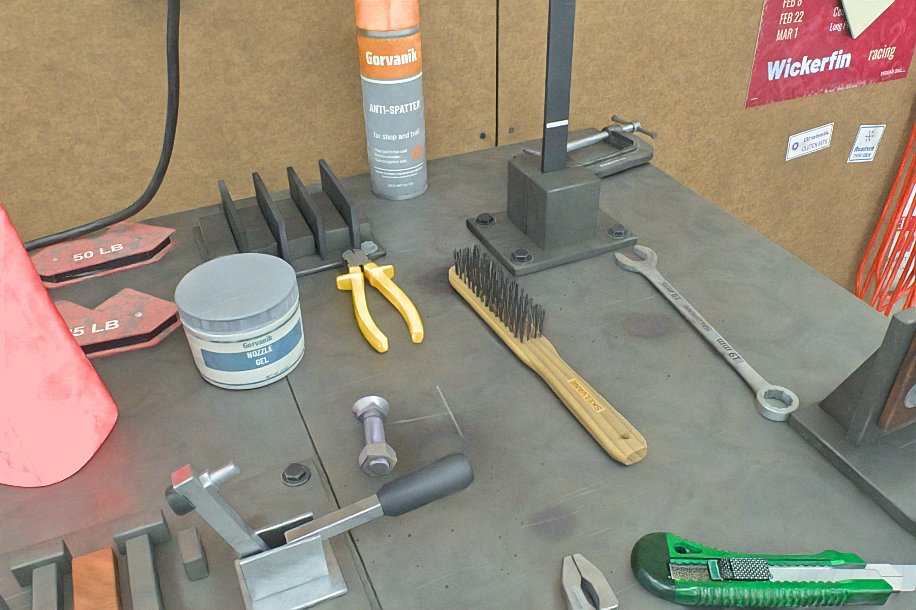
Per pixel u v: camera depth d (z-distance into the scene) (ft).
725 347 2.008
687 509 1.598
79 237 2.509
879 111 4.274
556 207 2.330
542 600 1.429
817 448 1.720
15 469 1.647
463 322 2.163
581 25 3.185
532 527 1.570
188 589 1.429
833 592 1.371
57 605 1.351
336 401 1.900
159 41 2.543
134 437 1.805
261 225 2.464
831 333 2.086
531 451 1.748
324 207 2.557
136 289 2.336
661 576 1.407
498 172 2.966
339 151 3.038
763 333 2.093
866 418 1.625
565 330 2.123
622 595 1.433
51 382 1.626
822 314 2.160
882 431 1.680
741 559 1.426
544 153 2.357
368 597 1.414
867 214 4.748
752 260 2.406
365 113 2.662
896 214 4.617
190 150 2.786
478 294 2.175
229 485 1.643
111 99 2.576
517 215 2.517
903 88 4.257
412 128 2.656
